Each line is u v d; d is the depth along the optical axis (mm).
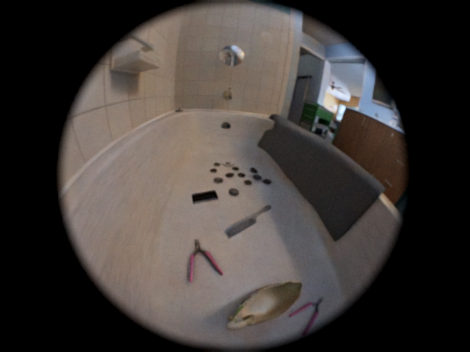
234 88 702
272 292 190
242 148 813
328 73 1575
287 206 453
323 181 353
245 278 234
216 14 309
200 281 215
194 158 676
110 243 119
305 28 870
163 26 197
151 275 180
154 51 253
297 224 381
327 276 208
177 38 382
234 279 231
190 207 402
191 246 290
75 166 91
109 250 110
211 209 410
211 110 769
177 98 674
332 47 1007
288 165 544
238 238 332
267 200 475
